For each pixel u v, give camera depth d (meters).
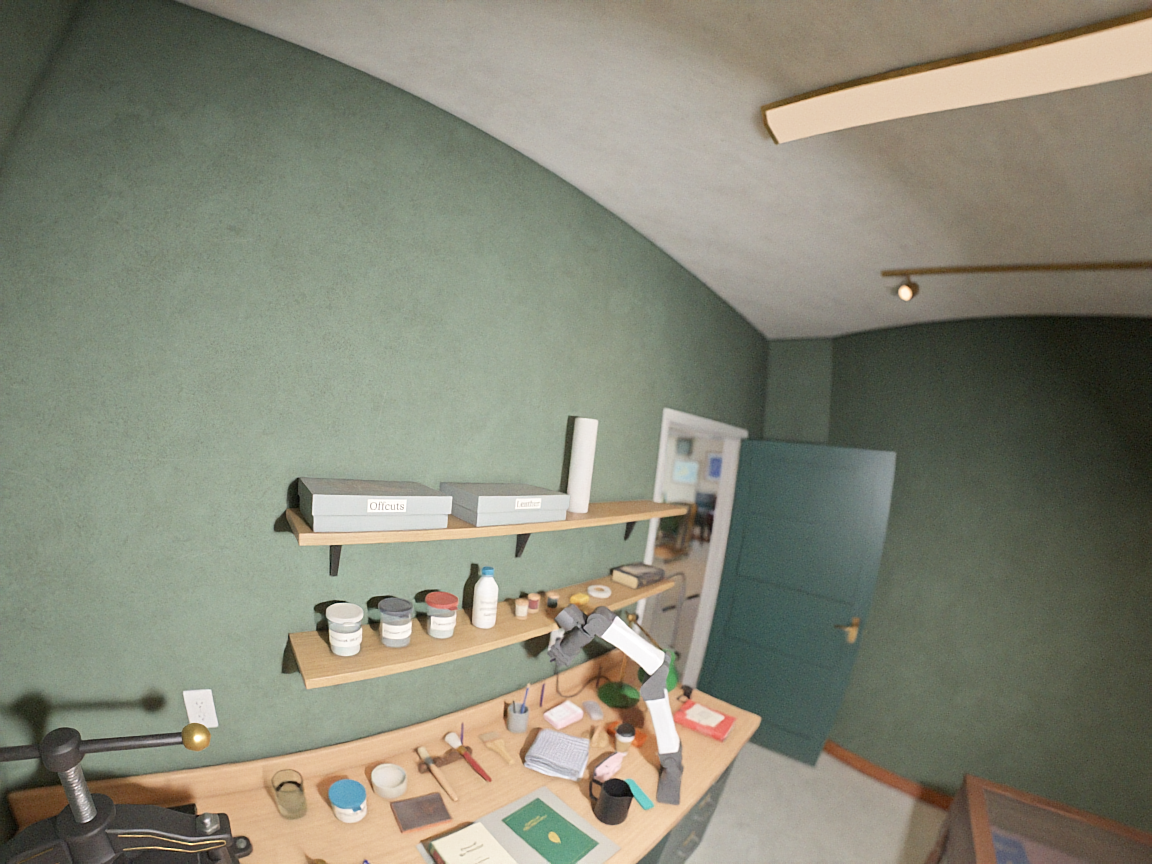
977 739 1.157
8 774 0.304
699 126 0.935
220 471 0.707
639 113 0.931
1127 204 0.465
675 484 9.118
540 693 1.370
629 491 1.686
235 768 0.649
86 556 0.495
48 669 0.407
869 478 1.889
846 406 2.320
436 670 1.102
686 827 1.035
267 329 0.757
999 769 1.016
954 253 1.091
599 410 1.517
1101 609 0.859
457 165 1.030
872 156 0.823
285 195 0.736
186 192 0.582
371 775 0.821
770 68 0.663
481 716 1.185
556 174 1.289
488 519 0.965
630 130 1.010
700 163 1.103
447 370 1.081
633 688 1.470
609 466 1.581
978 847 0.438
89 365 0.496
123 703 0.511
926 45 0.434
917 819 1.154
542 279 1.284
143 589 0.579
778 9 0.501
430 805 0.790
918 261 1.250
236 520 0.733
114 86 0.410
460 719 1.127
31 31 0.243
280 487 0.802
